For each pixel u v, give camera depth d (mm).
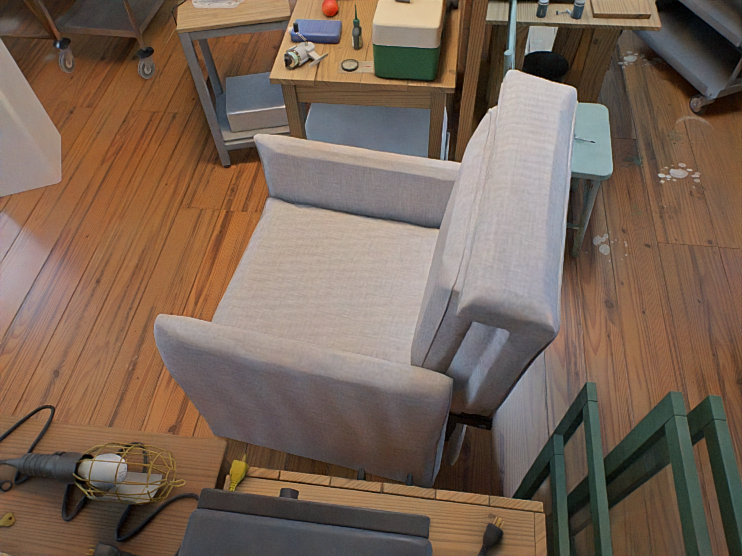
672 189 2473
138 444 988
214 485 1021
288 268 1656
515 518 972
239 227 2434
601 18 1979
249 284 1629
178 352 1350
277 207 1795
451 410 1451
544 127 1200
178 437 1073
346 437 1455
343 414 1347
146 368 2070
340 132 2204
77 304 2239
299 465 1852
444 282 1094
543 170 1131
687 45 2845
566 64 2572
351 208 1809
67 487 1020
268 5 2136
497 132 1217
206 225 2448
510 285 974
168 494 1014
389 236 1710
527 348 1013
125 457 1054
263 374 1318
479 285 973
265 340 1307
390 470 1593
